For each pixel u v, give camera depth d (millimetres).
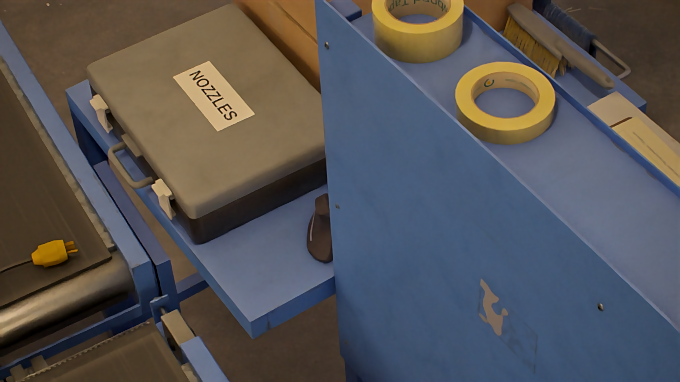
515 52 1651
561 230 1441
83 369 2056
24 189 2320
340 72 1748
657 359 1385
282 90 2261
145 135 2202
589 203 1488
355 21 1713
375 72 1659
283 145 2173
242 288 2101
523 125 1540
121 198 2318
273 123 2209
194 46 2347
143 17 3980
